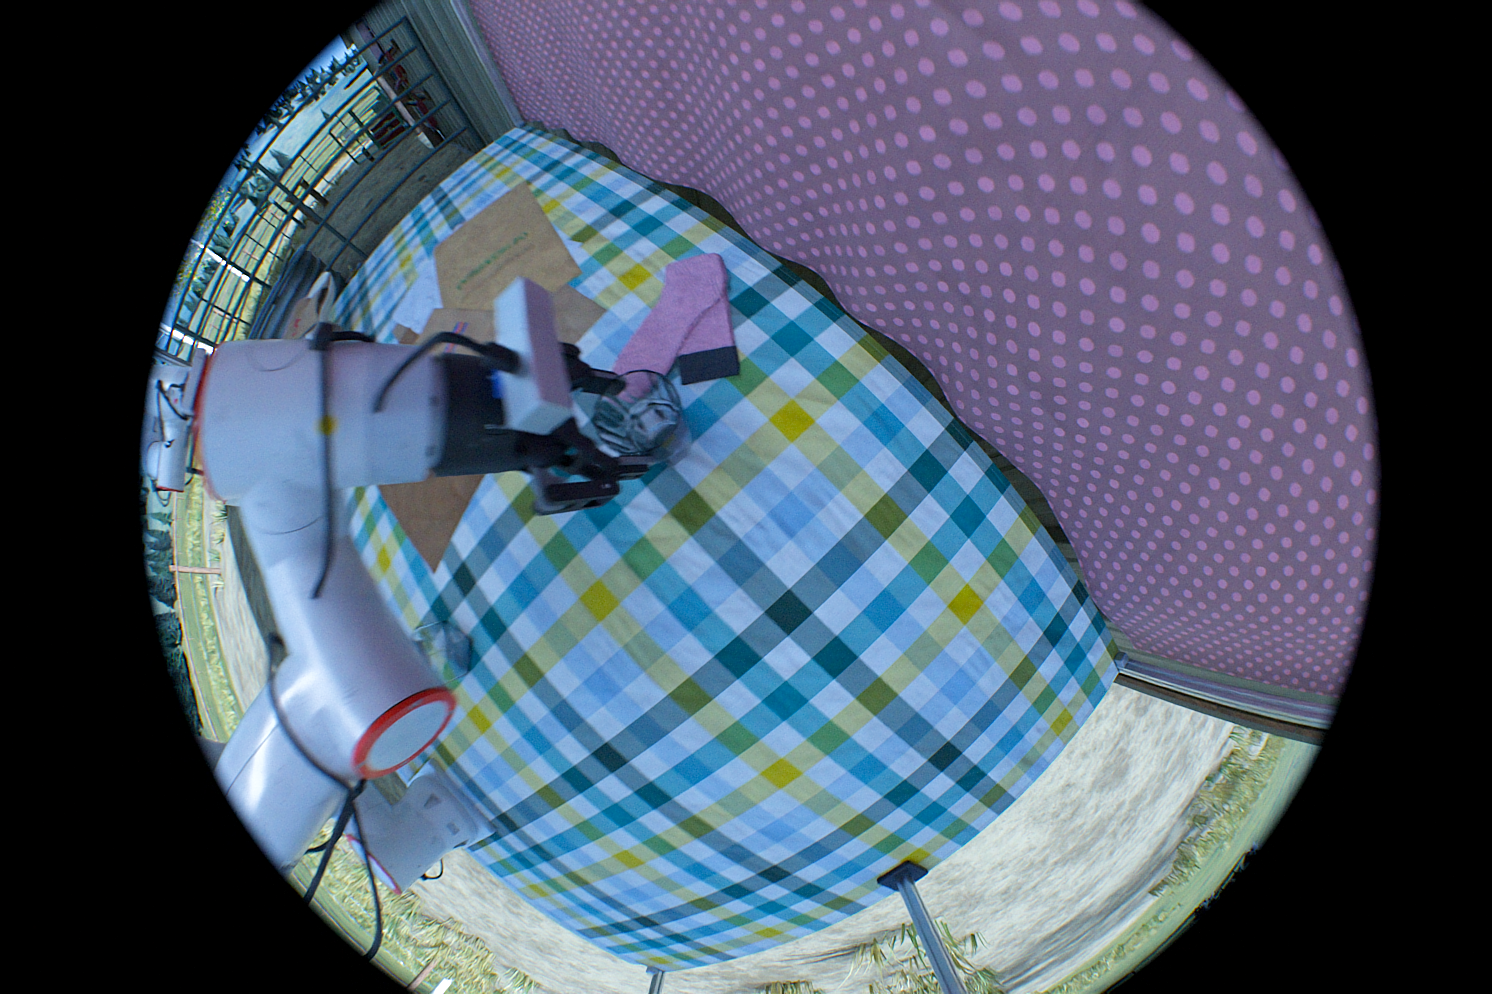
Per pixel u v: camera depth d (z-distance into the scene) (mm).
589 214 442
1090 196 112
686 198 696
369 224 1527
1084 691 344
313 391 73
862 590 370
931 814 326
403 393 115
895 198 227
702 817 329
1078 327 187
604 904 291
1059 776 1001
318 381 75
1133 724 1014
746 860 318
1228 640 148
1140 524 244
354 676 78
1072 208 130
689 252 426
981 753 338
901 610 366
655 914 292
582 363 258
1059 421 277
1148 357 151
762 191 330
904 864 306
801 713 351
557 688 352
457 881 823
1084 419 249
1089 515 317
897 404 397
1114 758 989
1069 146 98
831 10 98
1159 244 90
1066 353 212
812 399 397
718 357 395
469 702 344
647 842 320
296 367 63
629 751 342
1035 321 222
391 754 83
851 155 227
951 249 244
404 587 364
